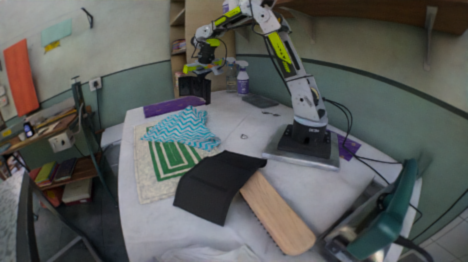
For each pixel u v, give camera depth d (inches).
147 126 24.33
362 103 17.64
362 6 8.32
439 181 7.00
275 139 19.03
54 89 32.64
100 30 34.50
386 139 15.14
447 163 6.17
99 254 23.11
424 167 9.44
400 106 12.20
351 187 11.71
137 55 47.87
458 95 4.19
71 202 35.73
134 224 9.16
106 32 36.40
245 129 22.68
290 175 14.29
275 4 15.29
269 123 24.16
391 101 13.30
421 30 5.54
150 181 13.55
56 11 17.70
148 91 56.39
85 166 40.63
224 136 21.14
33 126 22.77
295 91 15.54
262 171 15.06
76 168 39.42
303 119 16.05
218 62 27.41
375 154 15.43
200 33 21.12
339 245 5.36
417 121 10.19
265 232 9.23
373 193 10.31
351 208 9.15
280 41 14.11
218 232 9.39
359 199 10.23
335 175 13.51
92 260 20.13
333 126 23.42
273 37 14.38
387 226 3.26
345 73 18.54
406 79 10.27
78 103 31.57
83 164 41.47
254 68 36.62
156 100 59.53
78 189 40.09
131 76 50.38
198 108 30.91
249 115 27.02
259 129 22.56
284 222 8.27
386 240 2.99
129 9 36.12
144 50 48.32
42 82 27.57
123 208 10.38
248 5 14.23
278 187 13.08
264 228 9.40
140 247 7.41
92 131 41.89
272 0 13.48
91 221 33.19
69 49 30.23
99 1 26.97
